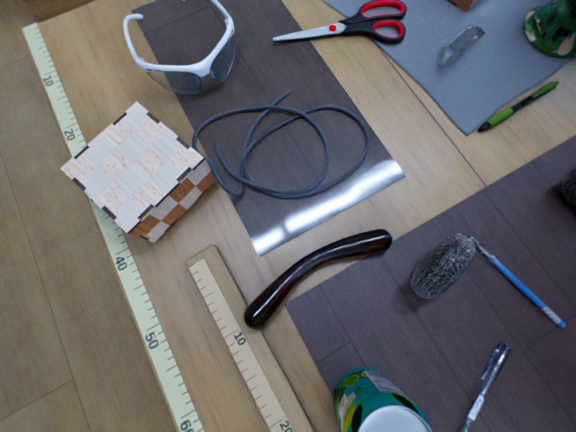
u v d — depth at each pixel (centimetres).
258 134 40.8
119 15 46.6
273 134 40.8
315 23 46.0
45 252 99.2
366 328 34.1
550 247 36.5
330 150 40.1
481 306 34.7
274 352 33.7
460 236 30.3
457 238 29.8
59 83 43.3
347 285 35.4
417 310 34.6
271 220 37.6
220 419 31.9
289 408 31.1
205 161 34.1
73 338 92.1
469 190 38.7
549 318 34.3
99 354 90.8
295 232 37.2
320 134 40.3
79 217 102.3
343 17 46.3
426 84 42.8
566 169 39.2
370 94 42.6
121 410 86.8
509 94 42.3
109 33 45.7
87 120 41.7
